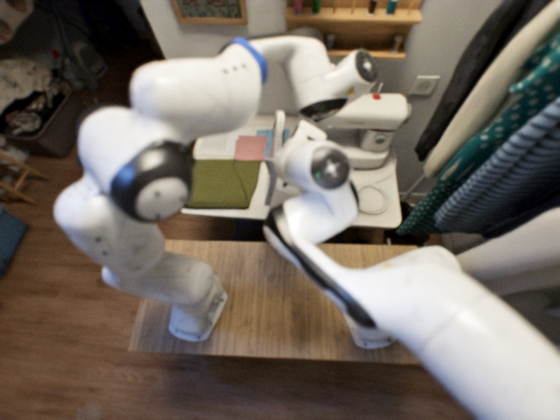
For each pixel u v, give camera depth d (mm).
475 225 936
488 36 651
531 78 533
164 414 1348
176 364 1446
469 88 773
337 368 1417
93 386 1410
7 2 1585
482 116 723
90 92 2449
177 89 322
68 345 1502
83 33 2455
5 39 1615
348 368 1416
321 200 440
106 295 1621
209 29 905
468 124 759
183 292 541
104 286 1646
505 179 676
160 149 317
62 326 1548
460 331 250
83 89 2470
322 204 436
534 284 579
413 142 1335
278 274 920
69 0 2420
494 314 251
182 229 1805
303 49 507
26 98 1860
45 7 2204
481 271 588
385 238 1737
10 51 1822
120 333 1523
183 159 339
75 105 2115
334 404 1347
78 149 377
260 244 971
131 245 410
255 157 1132
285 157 478
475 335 243
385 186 1059
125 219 386
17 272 1701
